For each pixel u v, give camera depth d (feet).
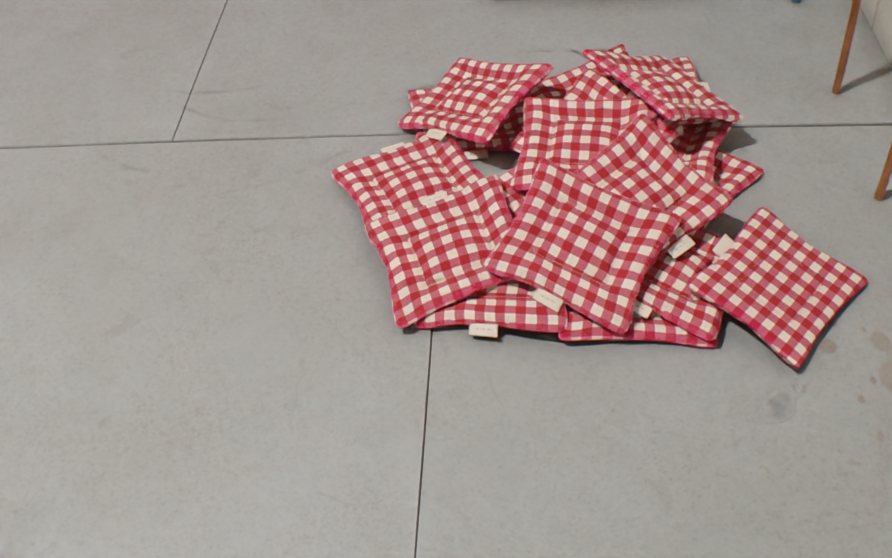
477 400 2.709
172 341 2.992
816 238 2.994
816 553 2.223
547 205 2.908
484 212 3.048
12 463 2.700
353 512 2.488
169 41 4.280
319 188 3.442
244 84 3.962
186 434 2.726
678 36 3.883
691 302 2.791
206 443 2.697
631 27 3.963
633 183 2.948
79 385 2.897
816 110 3.453
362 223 3.288
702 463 2.465
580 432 2.589
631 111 3.205
